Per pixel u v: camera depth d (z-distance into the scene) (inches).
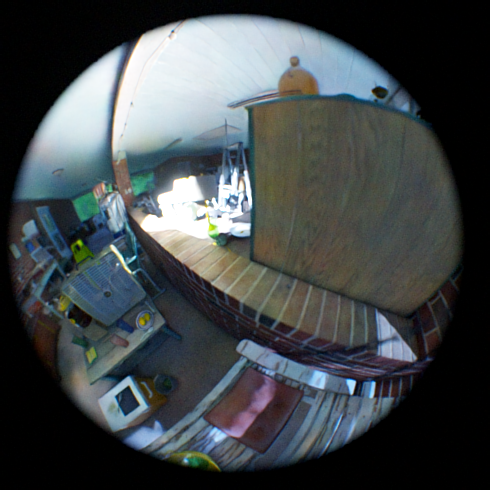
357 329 8.06
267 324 14.17
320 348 10.18
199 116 56.21
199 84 22.92
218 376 23.47
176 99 30.17
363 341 6.45
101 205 46.25
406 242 4.79
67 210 78.50
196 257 22.94
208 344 33.54
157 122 47.66
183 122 60.35
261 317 13.96
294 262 16.83
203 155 236.84
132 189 95.58
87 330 11.75
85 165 45.43
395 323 5.44
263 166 12.64
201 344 33.33
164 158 180.93
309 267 15.51
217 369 25.62
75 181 56.70
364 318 8.76
